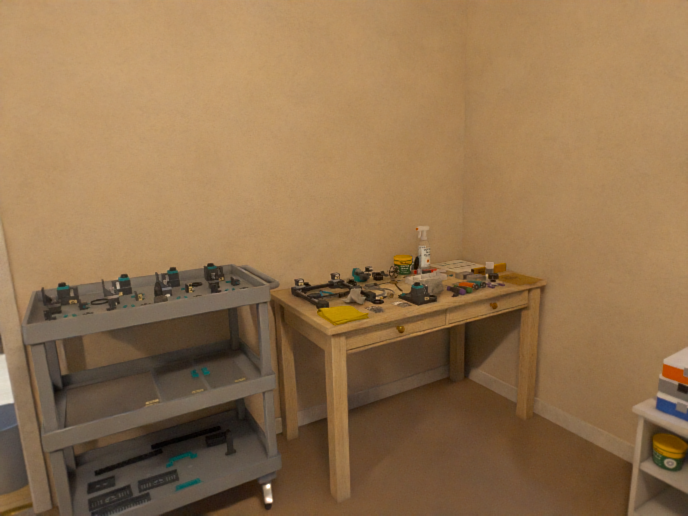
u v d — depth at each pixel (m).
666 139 1.746
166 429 1.987
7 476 1.925
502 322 2.563
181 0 1.799
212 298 1.549
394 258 2.407
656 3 1.718
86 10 1.651
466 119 2.603
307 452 2.158
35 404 1.769
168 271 1.815
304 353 2.332
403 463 2.059
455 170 2.641
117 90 1.739
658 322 1.854
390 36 2.289
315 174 2.204
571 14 2.003
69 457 1.779
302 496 1.874
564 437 2.213
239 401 2.101
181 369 1.871
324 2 2.091
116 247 1.823
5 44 1.554
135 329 1.907
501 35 2.329
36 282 1.707
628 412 2.008
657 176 1.790
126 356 1.907
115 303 1.561
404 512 1.772
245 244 2.086
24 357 1.716
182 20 1.812
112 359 1.881
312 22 2.077
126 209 1.819
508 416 2.407
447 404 2.543
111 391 1.697
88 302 1.645
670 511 1.661
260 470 1.748
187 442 1.957
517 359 2.504
